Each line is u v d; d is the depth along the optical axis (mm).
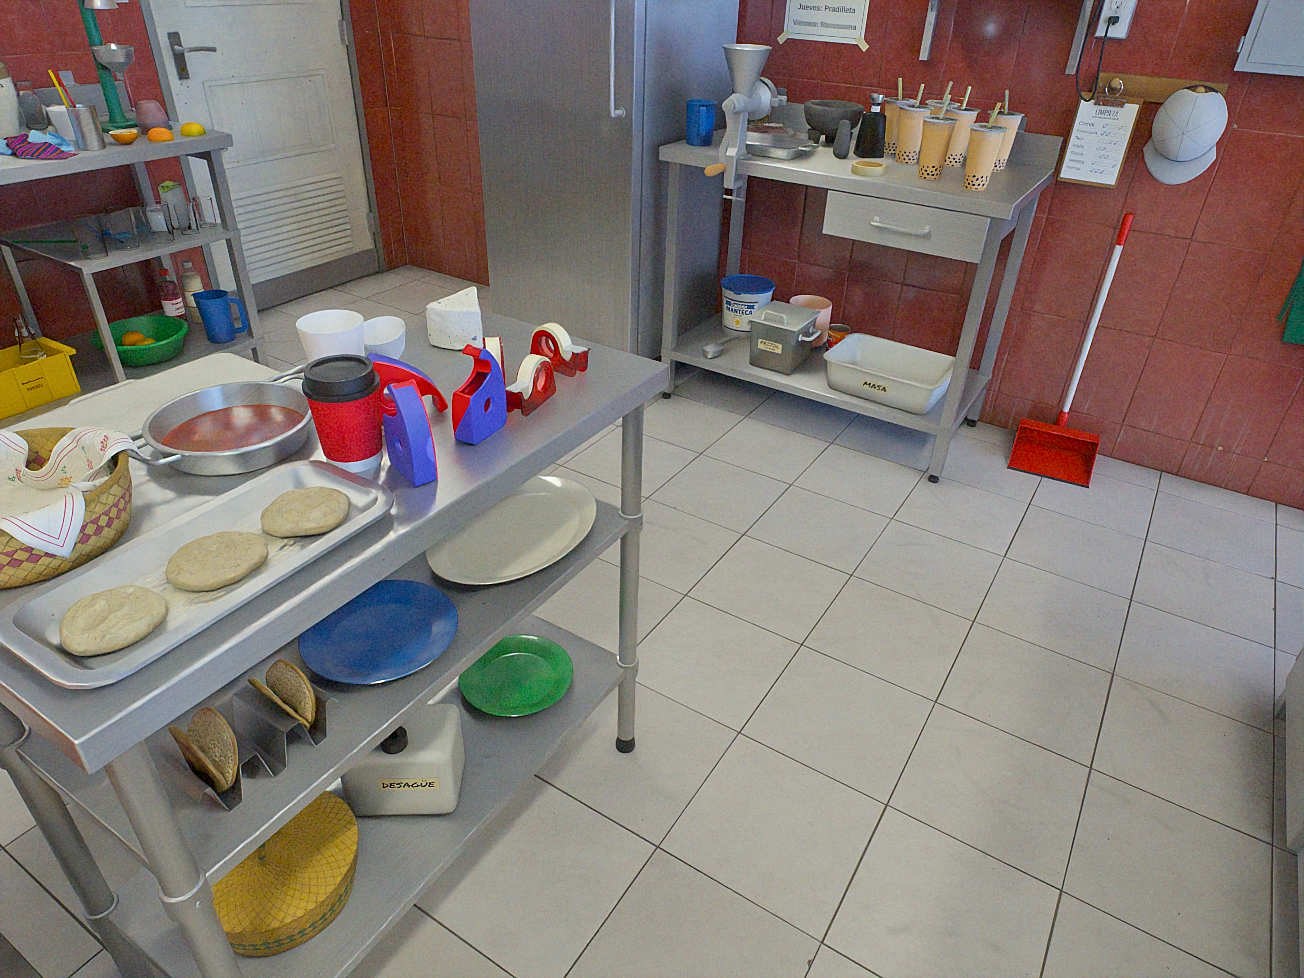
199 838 909
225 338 3016
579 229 2838
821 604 2178
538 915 1456
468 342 1326
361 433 997
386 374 1086
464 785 1388
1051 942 1448
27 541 780
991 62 2562
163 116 2661
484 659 1616
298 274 3799
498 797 1371
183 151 2624
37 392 2565
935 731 1834
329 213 3838
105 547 866
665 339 3008
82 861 1127
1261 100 2268
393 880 1244
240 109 3341
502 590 1273
